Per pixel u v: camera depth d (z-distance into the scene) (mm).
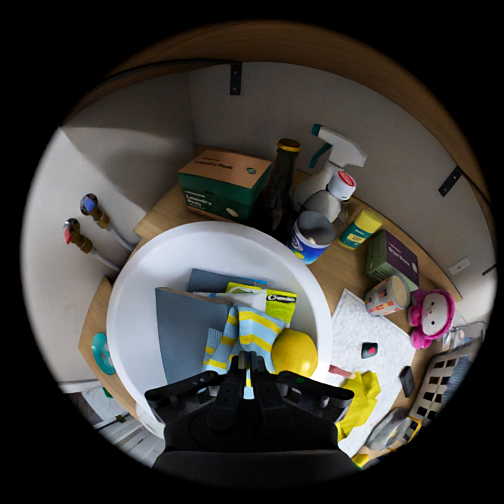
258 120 279
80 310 187
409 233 311
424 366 196
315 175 232
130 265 190
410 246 325
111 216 249
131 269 188
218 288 240
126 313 175
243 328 138
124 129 154
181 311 161
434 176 144
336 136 153
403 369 209
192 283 239
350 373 165
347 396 51
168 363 161
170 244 221
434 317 196
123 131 155
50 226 76
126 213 295
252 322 160
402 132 134
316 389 66
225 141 367
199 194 307
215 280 245
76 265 171
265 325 161
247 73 161
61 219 103
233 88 202
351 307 296
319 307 190
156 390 51
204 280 243
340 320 282
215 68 149
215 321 150
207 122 318
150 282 225
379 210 330
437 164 117
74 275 167
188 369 152
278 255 219
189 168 277
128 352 145
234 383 72
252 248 235
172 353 161
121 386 154
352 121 188
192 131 350
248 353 131
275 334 159
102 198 201
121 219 286
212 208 336
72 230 126
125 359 131
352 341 260
